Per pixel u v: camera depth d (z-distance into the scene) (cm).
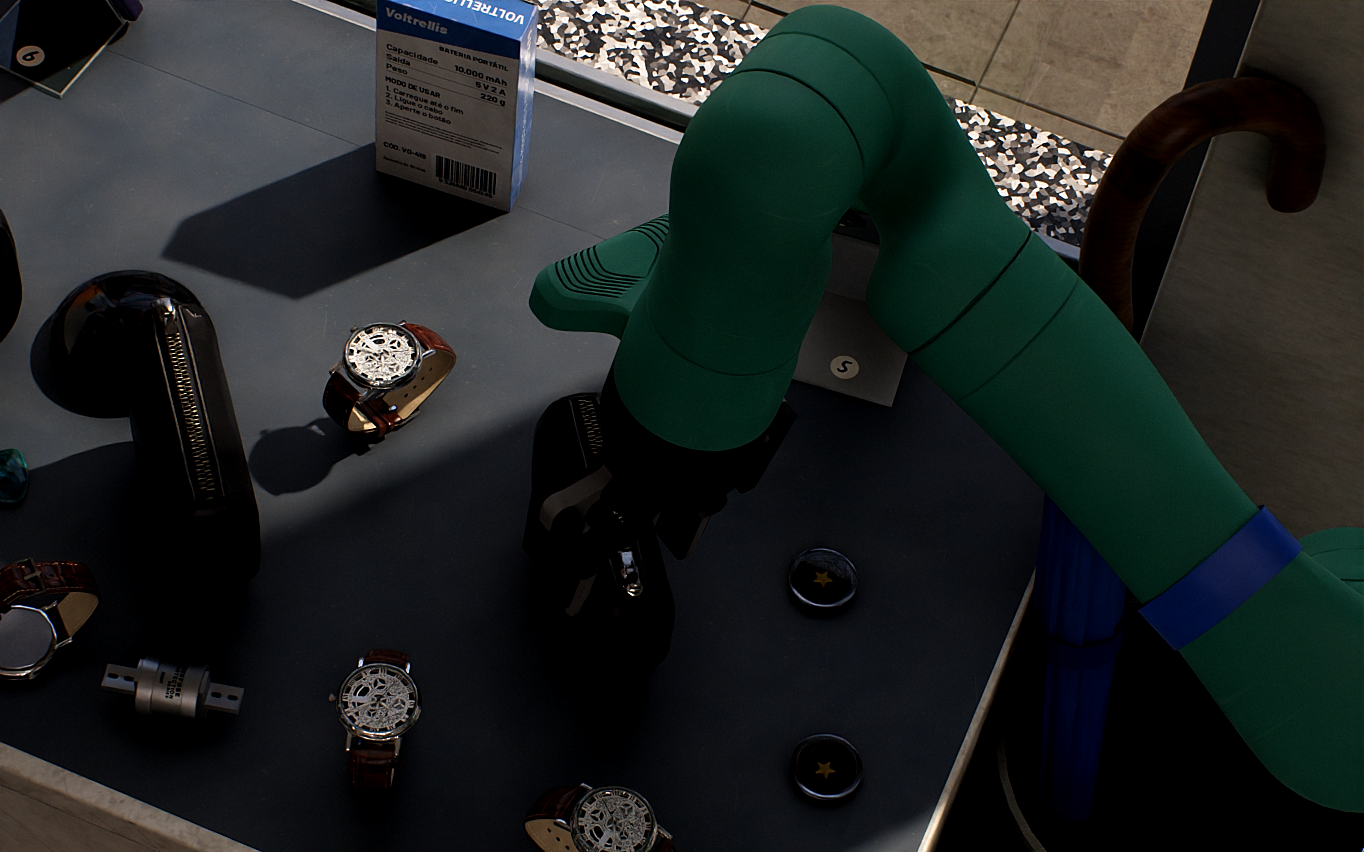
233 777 146.3
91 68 170.7
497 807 146.6
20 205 164.8
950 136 120.2
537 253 166.0
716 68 178.7
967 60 251.7
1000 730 160.4
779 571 155.6
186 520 143.4
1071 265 170.1
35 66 170.5
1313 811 170.5
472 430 159.0
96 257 163.3
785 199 116.7
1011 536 158.1
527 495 157.0
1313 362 152.0
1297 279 147.9
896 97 119.8
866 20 120.6
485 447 158.4
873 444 160.6
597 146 170.6
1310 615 118.6
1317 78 137.4
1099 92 251.1
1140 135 134.7
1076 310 119.4
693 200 119.9
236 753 147.1
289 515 155.0
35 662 148.1
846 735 150.5
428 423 159.0
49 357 159.3
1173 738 177.3
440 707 149.5
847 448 160.3
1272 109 135.3
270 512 155.0
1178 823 183.9
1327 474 158.2
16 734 146.6
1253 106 134.7
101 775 145.8
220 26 173.3
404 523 155.3
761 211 117.3
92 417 157.4
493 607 153.0
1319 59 136.5
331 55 172.8
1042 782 164.2
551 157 169.9
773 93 116.9
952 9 254.8
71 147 167.4
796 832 147.2
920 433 161.3
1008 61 252.2
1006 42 253.4
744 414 130.4
